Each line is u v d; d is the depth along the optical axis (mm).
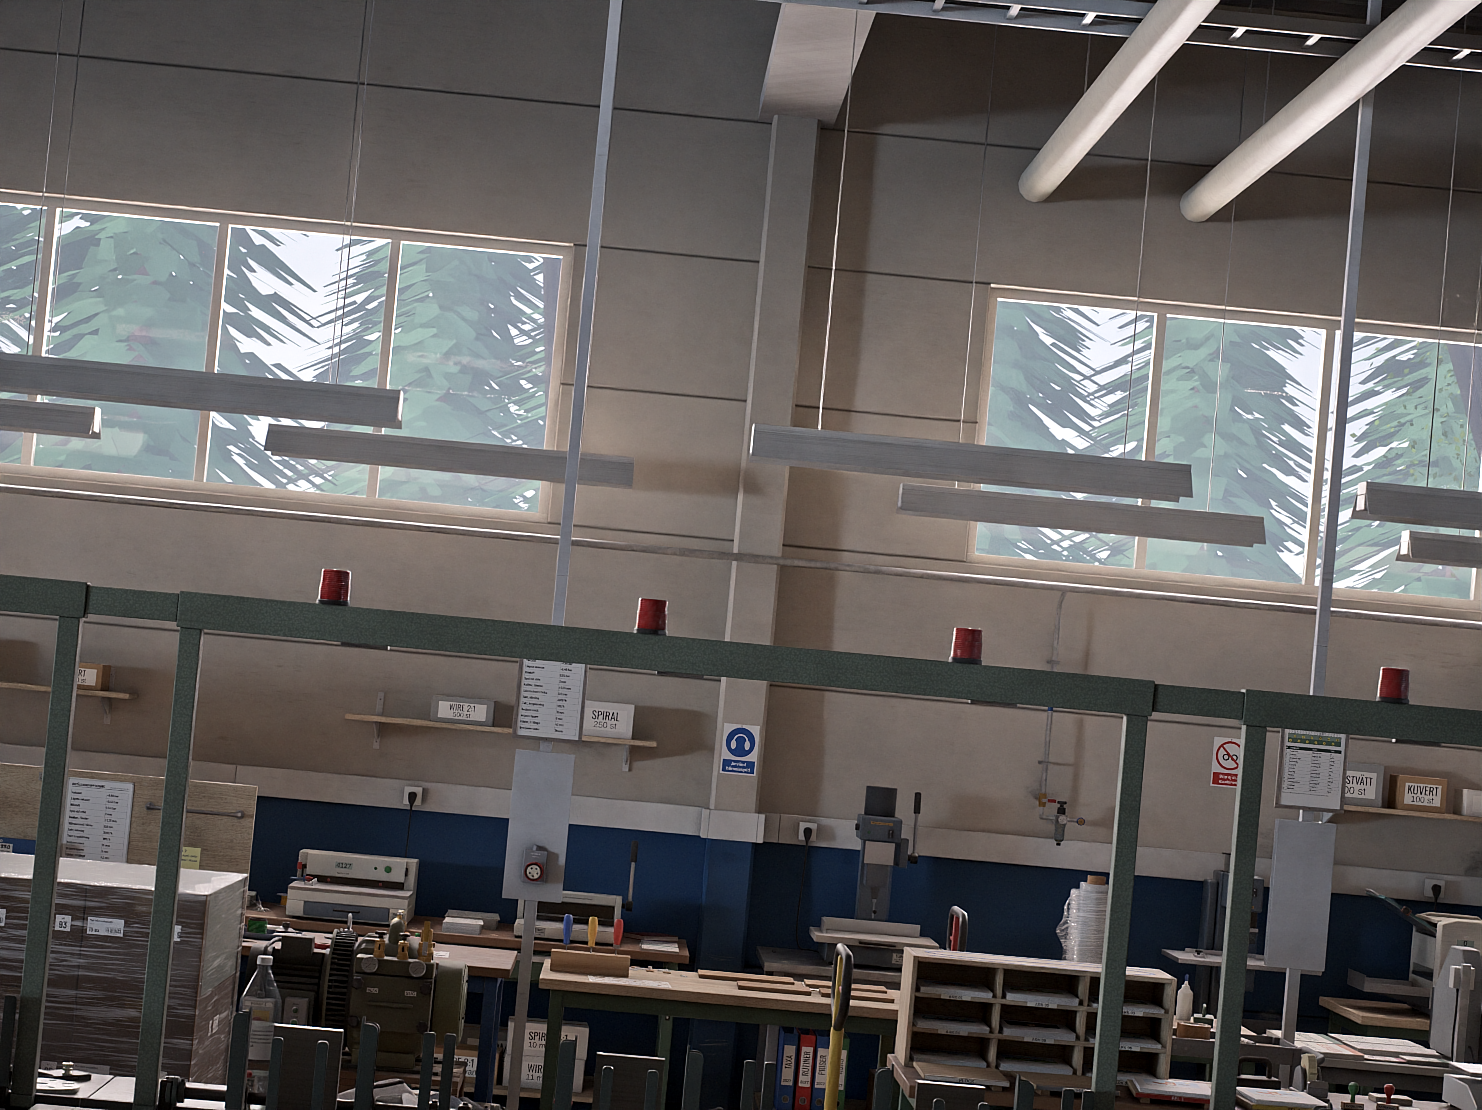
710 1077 13147
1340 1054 10775
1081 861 13368
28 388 10536
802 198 13300
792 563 13165
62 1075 6782
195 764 13259
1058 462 10707
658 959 12521
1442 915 13104
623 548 13145
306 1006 9956
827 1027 10724
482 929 12851
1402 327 13668
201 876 8534
